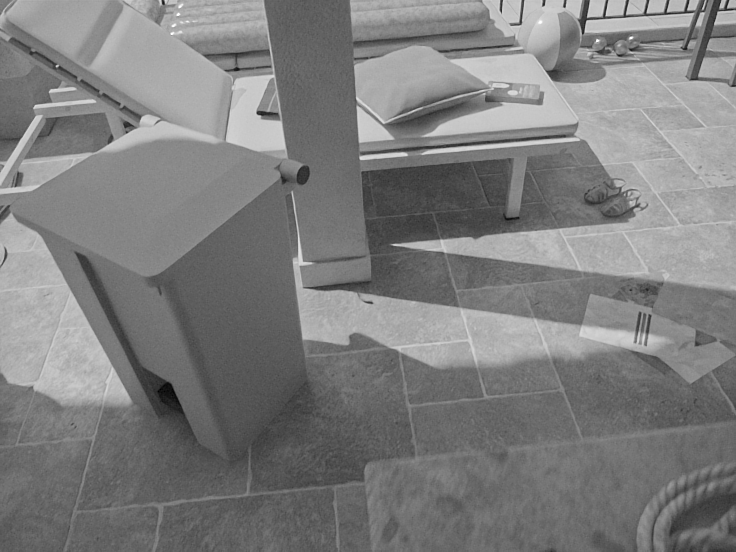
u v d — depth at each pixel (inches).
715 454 20.35
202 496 58.63
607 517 18.99
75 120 115.71
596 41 124.97
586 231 84.65
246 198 48.26
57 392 68.56
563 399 64.75
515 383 66.55
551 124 79.39
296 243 85.71
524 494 19.69
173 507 57.91
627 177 93.56
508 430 62.35
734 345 68.84
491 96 83.08
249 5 103.15
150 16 103.56
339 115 63.93
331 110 63.47
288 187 52.38
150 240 44.63
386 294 77.51
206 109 81.09
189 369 51.50
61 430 64.82
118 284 50.53
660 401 63.93
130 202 47.92
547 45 113.45
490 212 88.77
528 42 115.29
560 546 18.41
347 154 67.09
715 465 20.06
